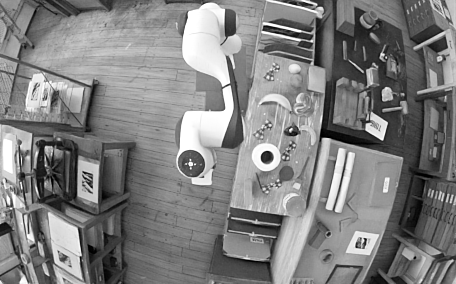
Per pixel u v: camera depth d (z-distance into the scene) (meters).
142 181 2.166
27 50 2.289
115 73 2.151
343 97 1.109
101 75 2.171
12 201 1.377
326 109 1.261
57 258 1.318
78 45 2.187
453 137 1.163
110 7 2.102
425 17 1.354
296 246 1.180
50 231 1.297
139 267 2.220
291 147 1.143
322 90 1.079
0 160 1.378
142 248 2.203
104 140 1.961
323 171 1.080
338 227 1.150
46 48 2.242
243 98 2.045
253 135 1.169
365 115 1.014
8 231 1.565
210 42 0.470
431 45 1.620
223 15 0.539
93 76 2.176
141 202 2.177
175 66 2.096
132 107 2.146
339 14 1.045
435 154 1.630
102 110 2.178
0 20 1.489
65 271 1.340
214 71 0.490
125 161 2.000
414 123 1.894
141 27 2.110
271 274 1.510
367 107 0.979
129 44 2.127
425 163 1.709
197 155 0.446
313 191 1.149
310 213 1.114
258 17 2.011
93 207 1.527
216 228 2.125
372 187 1.104
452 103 1.190
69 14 2.184
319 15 1.594
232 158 2.086
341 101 1.111
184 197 2.137
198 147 0.458
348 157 1.076
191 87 2.091
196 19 0.464
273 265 1.537
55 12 2.119
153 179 2.155
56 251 1.314
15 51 2.174
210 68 0.488
